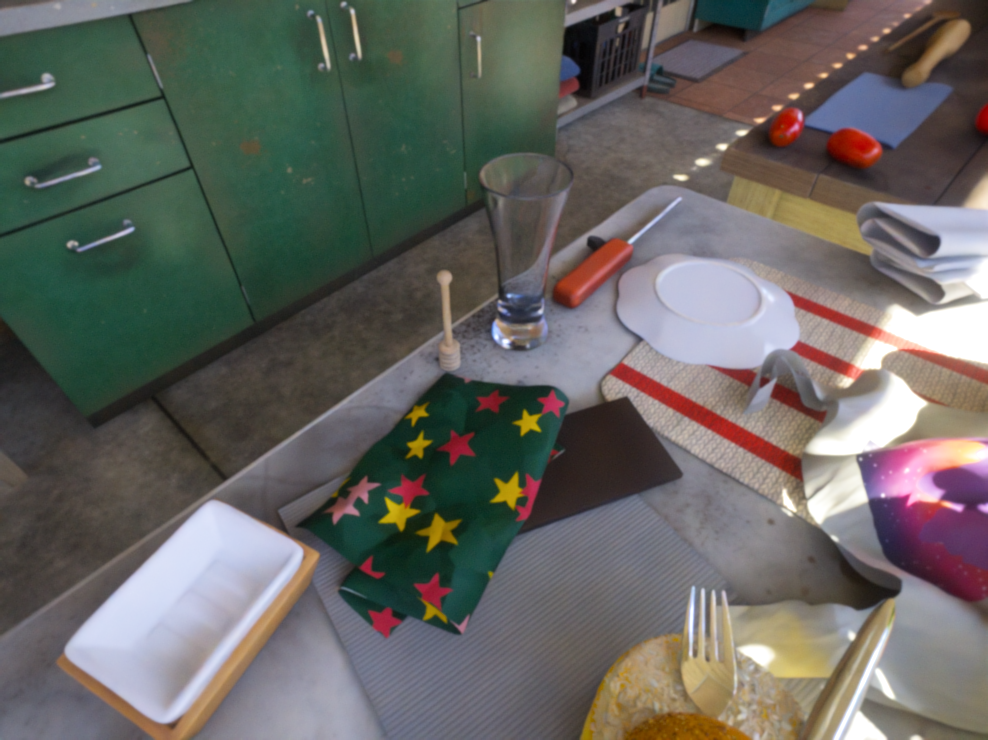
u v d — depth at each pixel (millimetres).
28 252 1130
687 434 494
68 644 336
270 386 1579
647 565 412
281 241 1540
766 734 272
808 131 917
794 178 842
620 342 581
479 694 355
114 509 1317
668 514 445
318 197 1558
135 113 1147
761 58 3347
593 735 277
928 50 1062
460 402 494
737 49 3463
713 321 568
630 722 275
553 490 443
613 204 2227
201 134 1256
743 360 548
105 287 1264
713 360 551
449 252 2015
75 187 1133
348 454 489
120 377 1391
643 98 2947
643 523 435
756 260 676
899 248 610
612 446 472
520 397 479
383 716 347
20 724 354
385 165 1675
